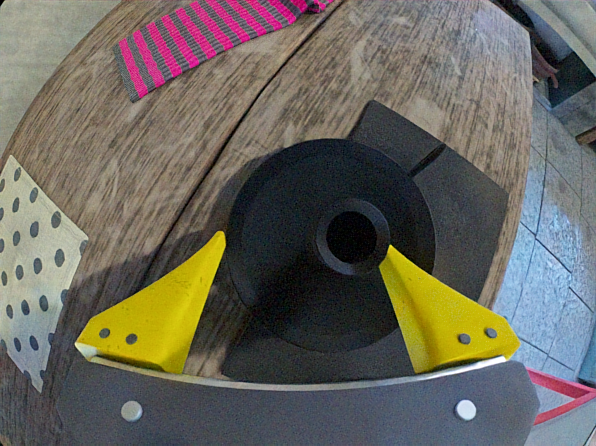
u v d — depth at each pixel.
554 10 0.672
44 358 0.128
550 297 1.057
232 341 0.150
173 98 0.170
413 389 0.053
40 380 0.123
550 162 1.197
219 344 0.149
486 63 0.208
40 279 0.138
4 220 0.140
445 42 0.205
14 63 0.122
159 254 0.154
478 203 0.174
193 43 0.175
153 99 0.169
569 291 1.079
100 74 0.169
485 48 0.213
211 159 0.170
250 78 0.177
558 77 1.209
